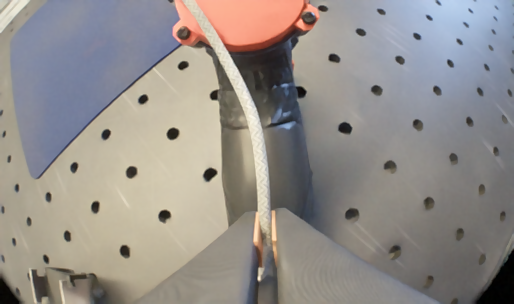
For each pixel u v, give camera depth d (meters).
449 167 0.190
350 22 0.268
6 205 0.216
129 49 0.282
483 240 0.151
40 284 0.124
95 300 0.161
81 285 0.140
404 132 0.210
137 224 0.202
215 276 0.059
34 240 0.197
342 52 0.252
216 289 0.053
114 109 0.252
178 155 0.225
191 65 0.263
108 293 0.174
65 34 0.321
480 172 0.181
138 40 0.286
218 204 0.204
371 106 0.225
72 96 0.265
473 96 0.215
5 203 0.218
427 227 0.172
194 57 0.267
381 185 0.195
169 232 0.197
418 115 0.215
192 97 0.247
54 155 0.235
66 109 0.258
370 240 0.177
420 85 0.228
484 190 0.174
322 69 0.245
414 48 0.247
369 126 0.217
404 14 0.269
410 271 0.159
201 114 0.239
